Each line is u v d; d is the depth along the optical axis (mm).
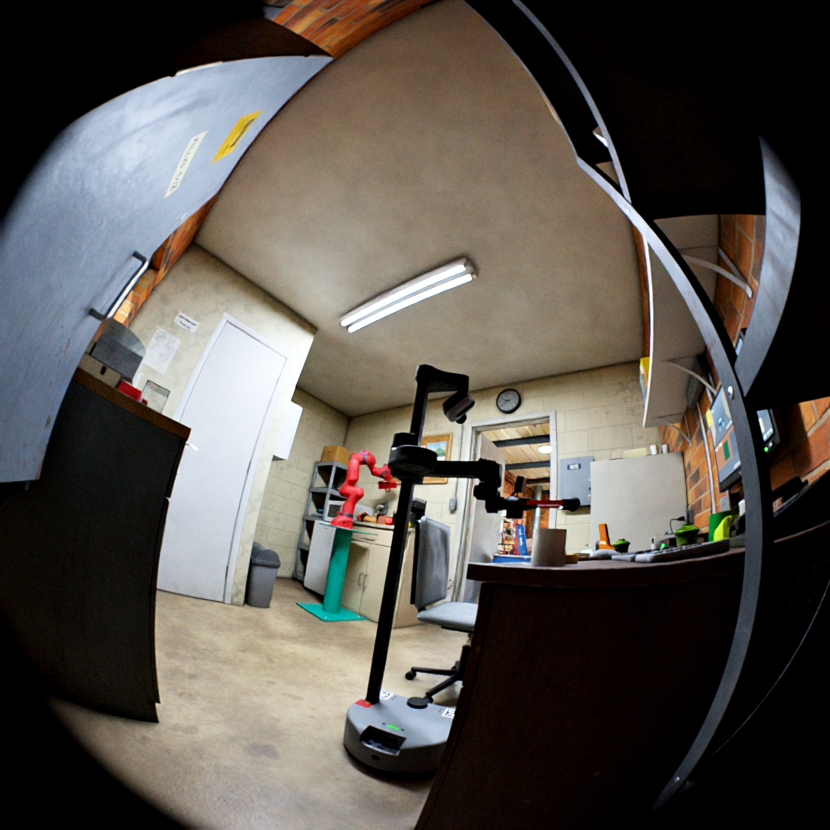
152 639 379
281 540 3236
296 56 149
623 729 137
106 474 400
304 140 950
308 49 162
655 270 526
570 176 956
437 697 945
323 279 1995
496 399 2921
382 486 3138
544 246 1441
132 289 1074
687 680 123
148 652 351
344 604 2432
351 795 271
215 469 1725
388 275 1911
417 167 1122
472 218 1385
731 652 69
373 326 2463
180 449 573
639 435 1922
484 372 2843
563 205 1139
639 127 141
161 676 469
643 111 110
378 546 2487
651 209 259
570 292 1712
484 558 2899
